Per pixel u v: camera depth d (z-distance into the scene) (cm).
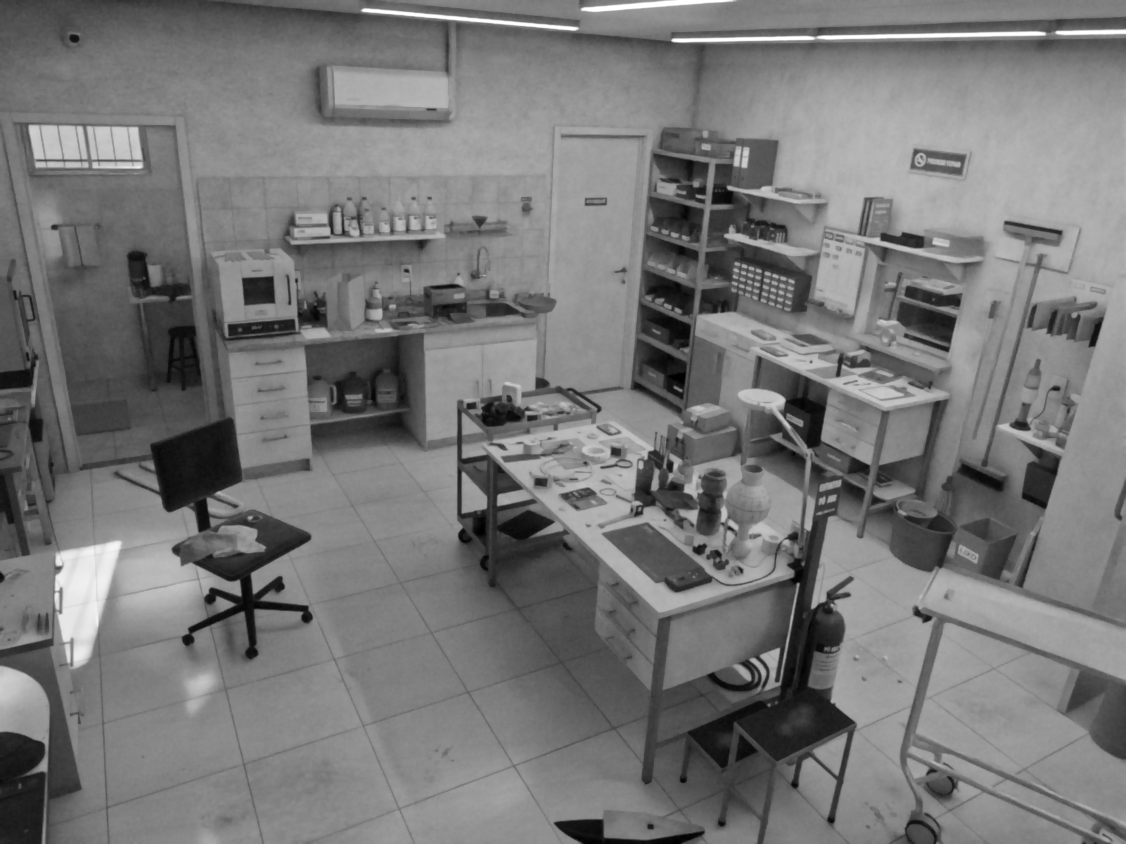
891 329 506.5
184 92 475.5
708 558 308.4
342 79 494.9
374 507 496.3
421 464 554.1
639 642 299.5
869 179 511.2
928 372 493.4
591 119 605.9
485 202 587.5
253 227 518.3
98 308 648.7
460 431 442.7
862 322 531.7
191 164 490.1
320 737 324.0
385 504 500.4
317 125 516.4
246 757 312.7
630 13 391.4
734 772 318.4
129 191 630.9
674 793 307.5
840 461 529.1
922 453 497.4
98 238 631.9
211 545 358.6
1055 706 363.0
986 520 452.6
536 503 484.5
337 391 584.6
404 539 464.2
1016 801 277.4
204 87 479.4
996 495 465.6
